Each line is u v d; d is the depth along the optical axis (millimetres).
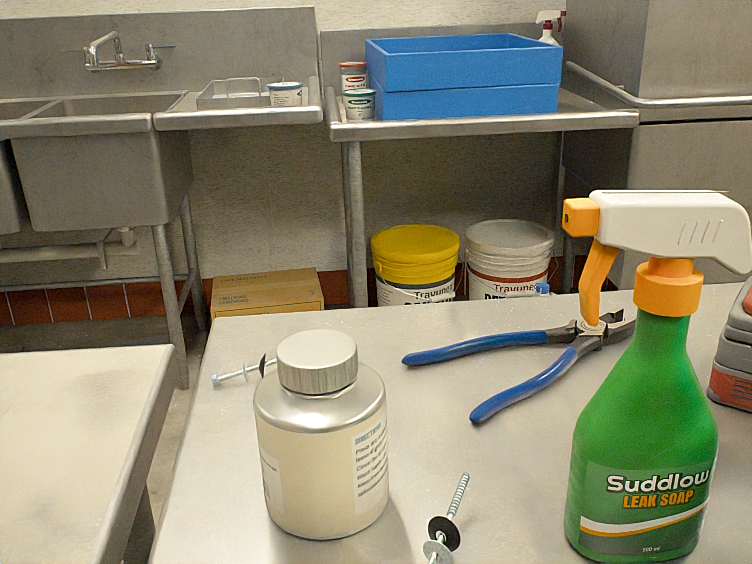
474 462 514
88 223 2038
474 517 462
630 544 410
